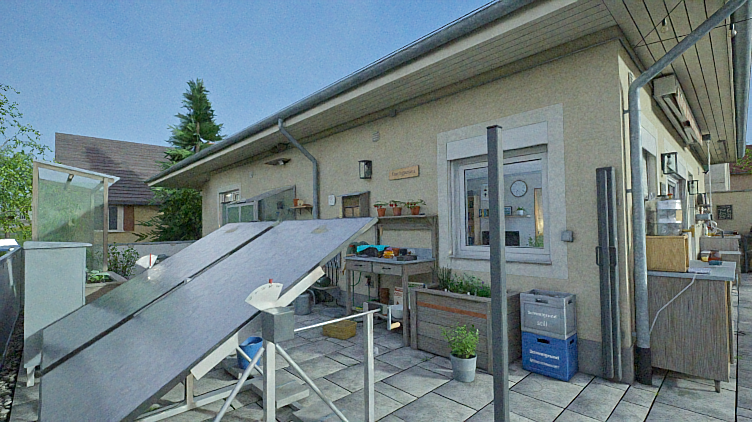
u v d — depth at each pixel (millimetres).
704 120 5471
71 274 3006
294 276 1788
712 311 2547
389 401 2491
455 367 2806
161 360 1525
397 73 3675
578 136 2975
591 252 2896
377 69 3733
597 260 2738
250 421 2260
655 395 2523
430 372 2972
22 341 4013
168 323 1881
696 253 7007
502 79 3478
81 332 2341
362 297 4962
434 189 4074
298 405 2394
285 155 6624
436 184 4054
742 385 2652
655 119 3958
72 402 1496
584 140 2941
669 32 2910
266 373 1553
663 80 3728
